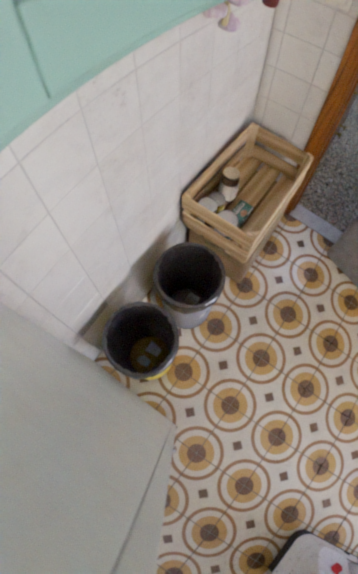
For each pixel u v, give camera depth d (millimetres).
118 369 1006
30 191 529
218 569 1061
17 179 486
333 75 901
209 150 1118
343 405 1300
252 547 1093
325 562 807
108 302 1154
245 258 1172
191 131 912
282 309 1468
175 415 1307
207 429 1284
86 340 1181
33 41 82
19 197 514
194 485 1200
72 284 855
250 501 1169
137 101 621
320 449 1236
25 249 607
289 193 1136
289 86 1049
